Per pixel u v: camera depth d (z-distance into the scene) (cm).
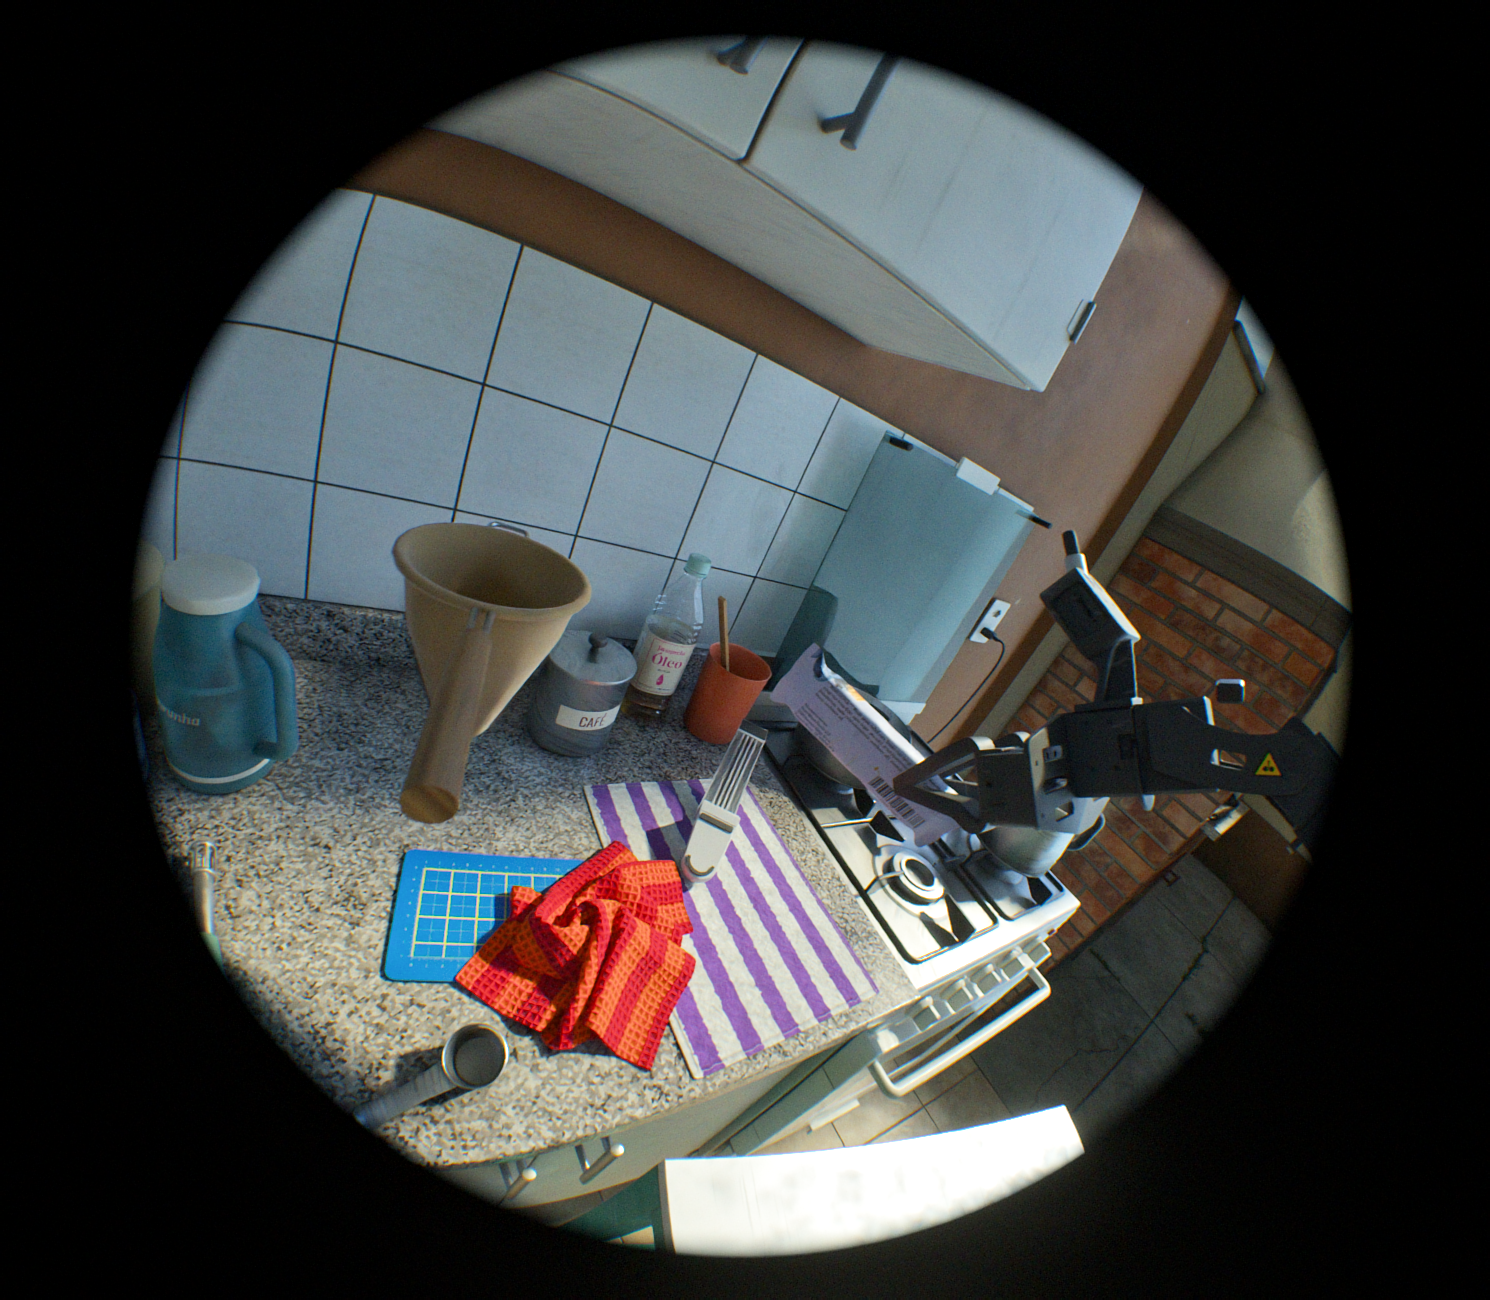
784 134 29.8
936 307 43.0
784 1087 76.5
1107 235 44.1
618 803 65.0
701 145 29.9
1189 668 129.5
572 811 61.3
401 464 56.6
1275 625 113.1
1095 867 142.8
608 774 68.9
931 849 87.9
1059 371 93.2
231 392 44.4
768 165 30.6
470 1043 36.2
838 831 82.3
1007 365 49.4
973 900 80.5
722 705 80.2
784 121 29.3
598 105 27.8
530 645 28.0
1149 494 132.7
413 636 26.9
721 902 58.6
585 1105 36.4
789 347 69.6
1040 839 82.1
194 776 40.3
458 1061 35.0
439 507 61.3
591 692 64.0
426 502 60.2
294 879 40.6
